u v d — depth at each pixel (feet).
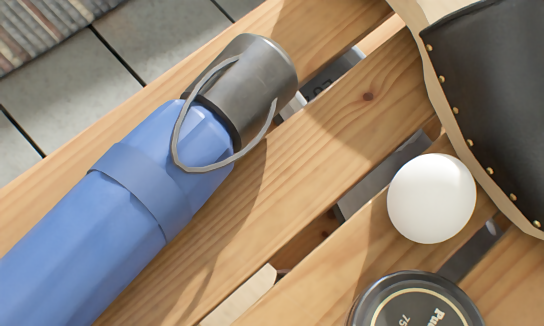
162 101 1.546
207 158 1.355
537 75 1.414
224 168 1.395
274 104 1.443
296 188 1.526
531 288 1.532
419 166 1.413
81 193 1.297
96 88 2.585
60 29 2.610
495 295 1.514
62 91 2.561
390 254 1.509
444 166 1.388
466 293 1.506
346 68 2.284
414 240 1.466
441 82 1.562
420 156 1.448
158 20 2.718
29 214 1.420
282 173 1.533
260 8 1.663
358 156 1.574
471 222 1.563
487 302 1.506
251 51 1.440
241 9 2.792
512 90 1.430
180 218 1.340
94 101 2.567
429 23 1.563
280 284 1.451
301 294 1.450
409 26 1.626
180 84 1.566
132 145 1.341
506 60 1.427
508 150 1.469
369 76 1.647
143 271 1.417
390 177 2.014
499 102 1.449
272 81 1.436
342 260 1.488
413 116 1.629
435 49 1.558
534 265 1.551
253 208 1.496
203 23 2.744
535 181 1.451
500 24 1.422
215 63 1.447
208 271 1.437
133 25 2.694
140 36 2.683
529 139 1.439
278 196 1.514
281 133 1.564
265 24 1.651
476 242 2.049
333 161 1.561
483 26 1.445
